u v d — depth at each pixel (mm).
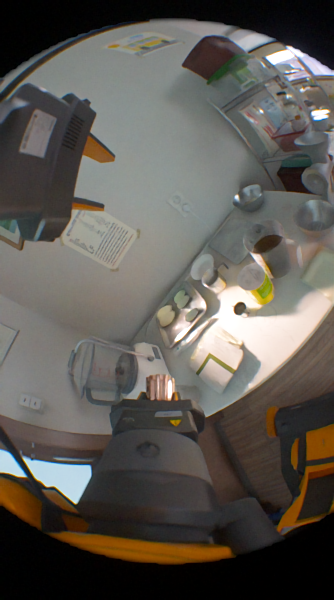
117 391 388
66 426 288
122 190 455
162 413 120
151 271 689
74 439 259
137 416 112
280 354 253
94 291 647
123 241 570
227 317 426
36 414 242
